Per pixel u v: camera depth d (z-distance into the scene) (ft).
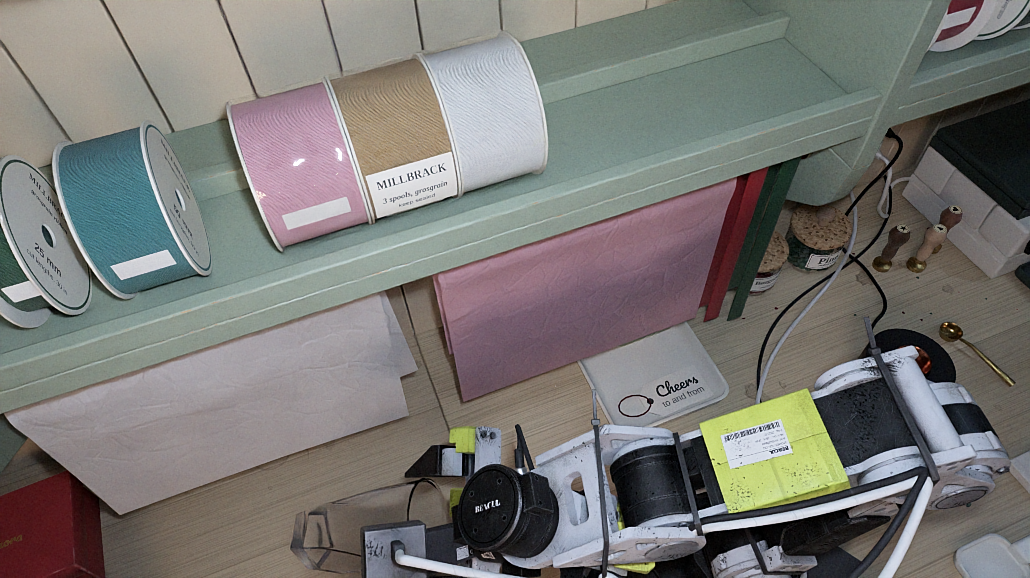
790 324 3.169
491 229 1.692
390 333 2.287
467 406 2.976
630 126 1.950
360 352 2.130
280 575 2.577
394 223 1.756
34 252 1.427
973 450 1.334
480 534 1.507
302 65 2.014
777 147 1.879
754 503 1.452
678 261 2.407
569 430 2.890
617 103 2.014
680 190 1.859
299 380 2.131
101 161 1.409
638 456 1.581
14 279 1.405
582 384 3.020
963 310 3.180
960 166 3.218
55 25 1.698
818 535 1.741
